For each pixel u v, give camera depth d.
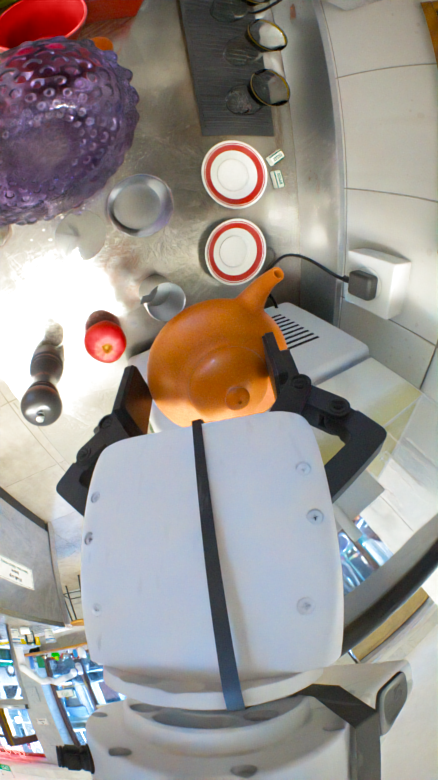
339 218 0.347
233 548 0.073
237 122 0.270
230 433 0.106
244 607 0.060
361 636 0.124
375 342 0.423
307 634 0.052
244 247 0.413
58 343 0.366
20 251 0.263
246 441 0.101
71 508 1.823
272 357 0.142
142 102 0.207
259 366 0.164
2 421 1.193
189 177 0.309
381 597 0.146
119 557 0.077
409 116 0.156
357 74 0.156
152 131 0.243
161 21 0.109
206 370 0.156
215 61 0.183
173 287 0.384
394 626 2.027
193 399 0.167
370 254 0.310
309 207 0.386
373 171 0.258
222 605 0.054
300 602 0.059
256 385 0.167
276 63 0.206
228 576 0.067
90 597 0.070
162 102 0.217
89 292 0.348
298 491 0.083
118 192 0.276
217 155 0.292
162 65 0.172
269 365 0.149
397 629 1.996
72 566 2.321
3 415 1.181
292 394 0.123
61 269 0.308
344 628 0.135
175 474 0.096
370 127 0.212
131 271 0.360
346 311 0.456
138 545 0.079
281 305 0.489
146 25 0.109
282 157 0.326
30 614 0.952
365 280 0.308
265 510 0.080
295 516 0.077
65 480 0.127
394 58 0.099
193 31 0.134
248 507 0.081
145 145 0.253
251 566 0.068
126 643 0.056
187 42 0.149
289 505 0.080
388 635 1.941
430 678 0.929
